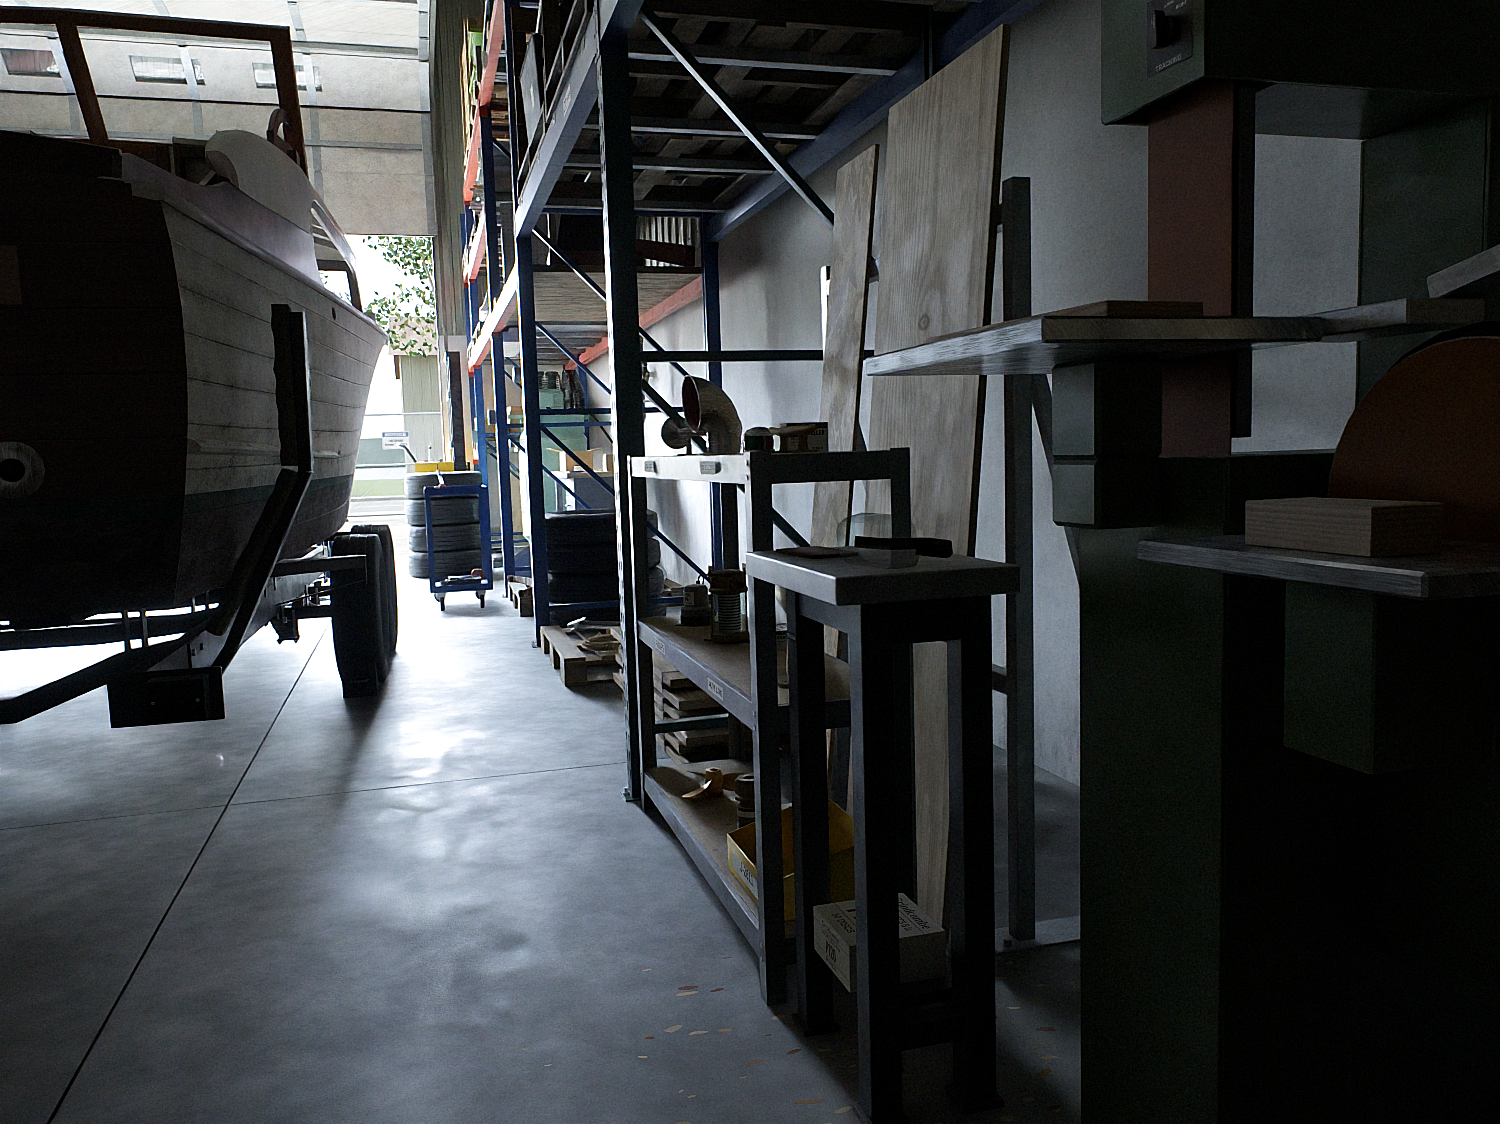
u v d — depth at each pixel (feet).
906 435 8.171
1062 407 4.373
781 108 14.369
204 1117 5.709
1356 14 4.125
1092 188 9.939
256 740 13.528
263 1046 6.389
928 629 5.294
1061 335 3.463
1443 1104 4.484
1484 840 3.813
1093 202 9.937
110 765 12.593
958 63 7.545
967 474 7.242
